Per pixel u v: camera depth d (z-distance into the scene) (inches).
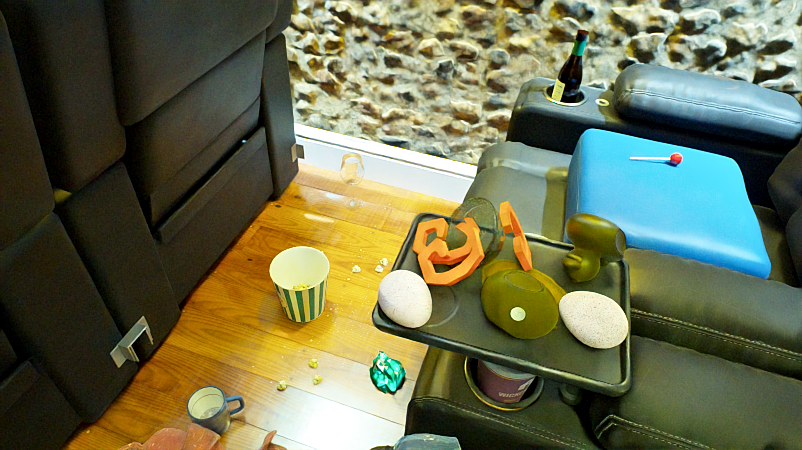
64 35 29.48
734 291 28.74
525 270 26.93
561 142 52.64
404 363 53.38
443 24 58.64
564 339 24.32
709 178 41.52
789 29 48.52
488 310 23.57
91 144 35.75
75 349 41.52
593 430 25.51
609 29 53.50
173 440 46.10
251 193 63.32
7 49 26.48
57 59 29.77
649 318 28.47
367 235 66.70
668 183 40.52
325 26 63.55
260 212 68.82
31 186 32.19
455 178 69.89
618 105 48.76
